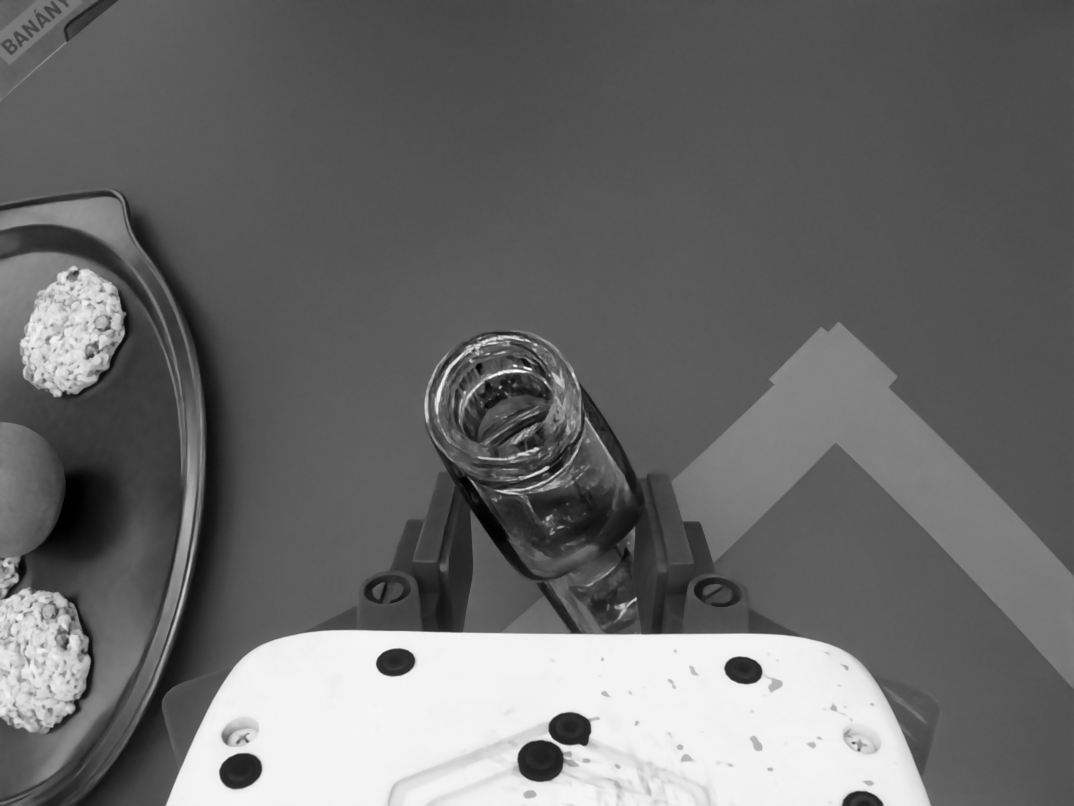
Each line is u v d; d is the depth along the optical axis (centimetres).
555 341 31.6
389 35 39.7
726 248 31.9
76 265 37.6
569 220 33.5
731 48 35.9
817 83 34.4
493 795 7.7
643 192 33.5
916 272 30.2
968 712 23.9
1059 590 24.7
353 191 36.0
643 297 31.7
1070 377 27.5
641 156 34.2
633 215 33.2
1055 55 33.3
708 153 33.8
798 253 31.4
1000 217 30.5
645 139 34.5
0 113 44.8
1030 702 23.5
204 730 8.6
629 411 30.1
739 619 12.5
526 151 35.3
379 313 33.3
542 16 38.5
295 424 32.1
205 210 37.2
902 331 29.5
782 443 28.6
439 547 14.4
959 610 25.3
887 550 26.6
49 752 28.3
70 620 29.6
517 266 33.1
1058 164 31.0
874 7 35.9
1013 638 24.5
